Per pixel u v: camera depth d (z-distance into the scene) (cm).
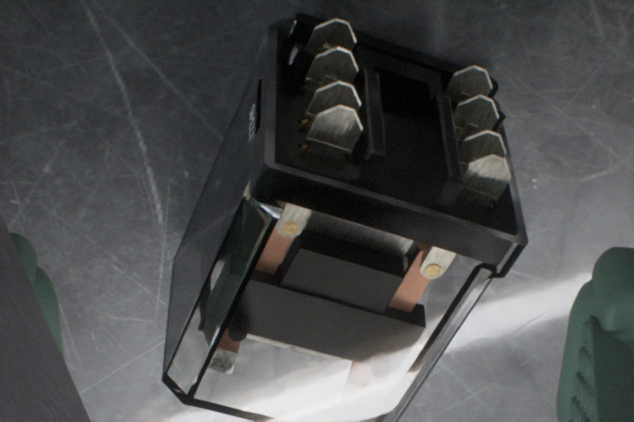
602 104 19.5
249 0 18.0
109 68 18.9
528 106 19.5
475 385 24.5
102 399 24.8
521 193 20.9
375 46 18.2
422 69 18.3
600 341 16.2
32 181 20.6
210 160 20.3
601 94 19.3
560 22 18.3
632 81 19.1
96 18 18.2
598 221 21.3
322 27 17.5
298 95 17.3
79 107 19.5
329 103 16.6
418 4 18.1
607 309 16.2
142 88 19.2
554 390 24.7
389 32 18.5
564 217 21.3
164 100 19.4
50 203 20.9
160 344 23.6
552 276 22.3
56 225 21.3
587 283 17.2
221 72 19.0
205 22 18.3
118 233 21.5
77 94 19.3
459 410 25.1
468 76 18.2
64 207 21.0
